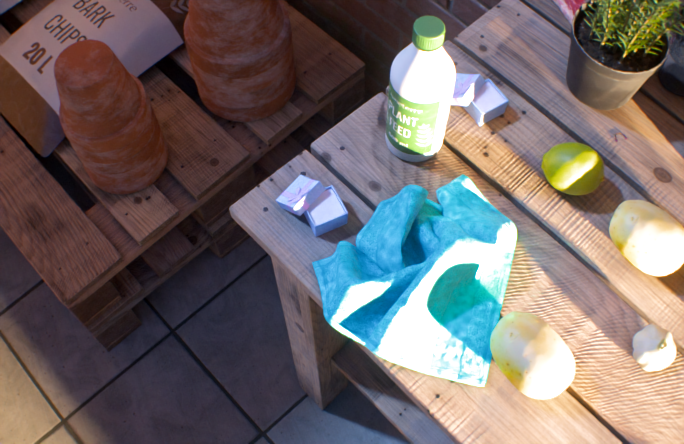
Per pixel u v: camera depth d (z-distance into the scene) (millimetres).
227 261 1722
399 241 778
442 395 757
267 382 1595
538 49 956
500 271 811
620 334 783
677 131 899
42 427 1548
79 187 1813
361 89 1683
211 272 1709
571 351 776
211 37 1344
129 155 1361
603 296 803
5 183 1486
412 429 1234
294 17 1674
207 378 1599
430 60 737
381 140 893
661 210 782
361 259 812
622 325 788
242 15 1303
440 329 782
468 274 791
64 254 1414
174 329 1651
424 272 750
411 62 745
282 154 1680
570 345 779
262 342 1635
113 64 1229
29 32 1550
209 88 1472
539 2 994
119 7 1558
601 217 846
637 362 756
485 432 739
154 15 1566
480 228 789
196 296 1683
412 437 1228
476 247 752
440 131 835
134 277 1572
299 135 1728
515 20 978
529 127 902
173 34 1588
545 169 837
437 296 777
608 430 738
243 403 1575
